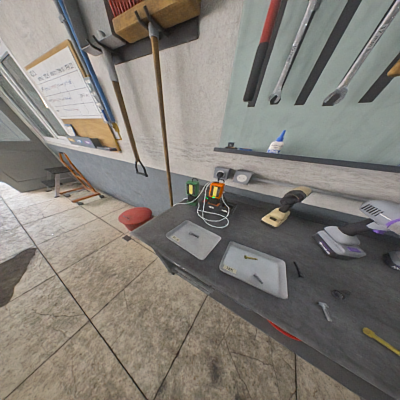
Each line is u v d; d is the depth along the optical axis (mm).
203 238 451
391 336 247
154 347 676
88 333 712
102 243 1265
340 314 274
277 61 328
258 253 391
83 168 1886
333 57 285
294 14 274
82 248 1204
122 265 1072
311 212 568
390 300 302
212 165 671
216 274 340
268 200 639
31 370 597
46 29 624
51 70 779
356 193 442
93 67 634
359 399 567
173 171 869
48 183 2011
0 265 1031
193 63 428
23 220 1516
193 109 528
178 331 734
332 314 274
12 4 626
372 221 324
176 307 833
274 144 408
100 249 1203
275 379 604
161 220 533
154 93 566
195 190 555
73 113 981
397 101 282
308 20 256
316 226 541
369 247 448
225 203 612
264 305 283
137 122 734
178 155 746
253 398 558
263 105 398
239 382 592
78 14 481
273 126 421
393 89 275
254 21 305
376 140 333
